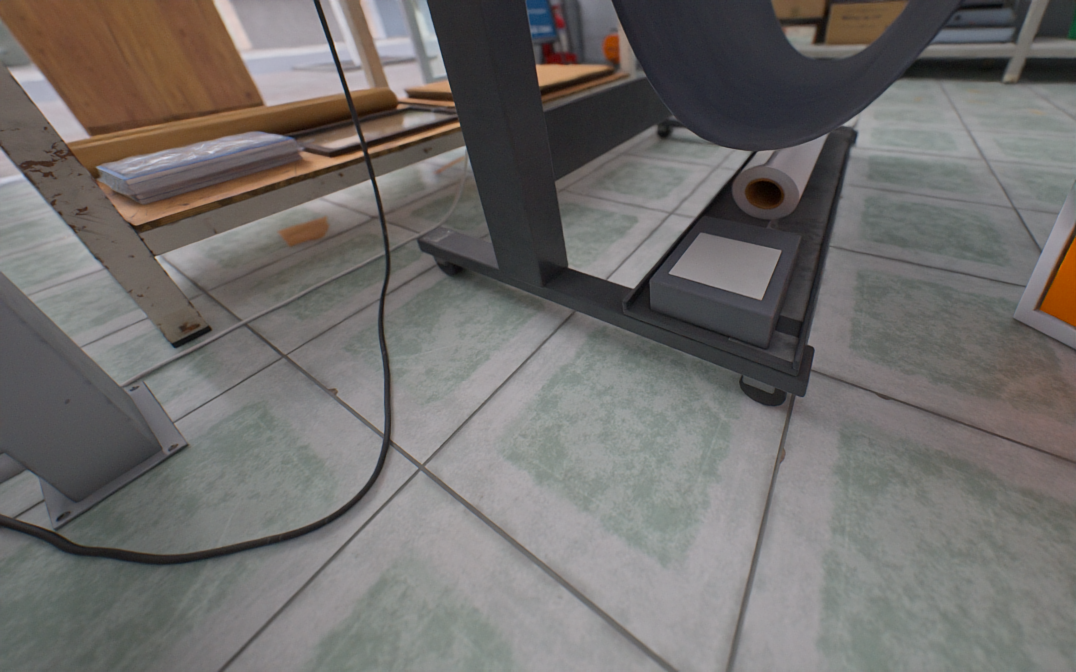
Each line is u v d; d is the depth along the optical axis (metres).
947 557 0.305
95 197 0.474
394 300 0.631
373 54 1.170
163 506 0.372
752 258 0.455
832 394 0.437
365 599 0.303
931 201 0.827
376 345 0.544
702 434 0.404
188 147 0.694
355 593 0.306
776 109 0.539
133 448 0.400
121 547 0.343
